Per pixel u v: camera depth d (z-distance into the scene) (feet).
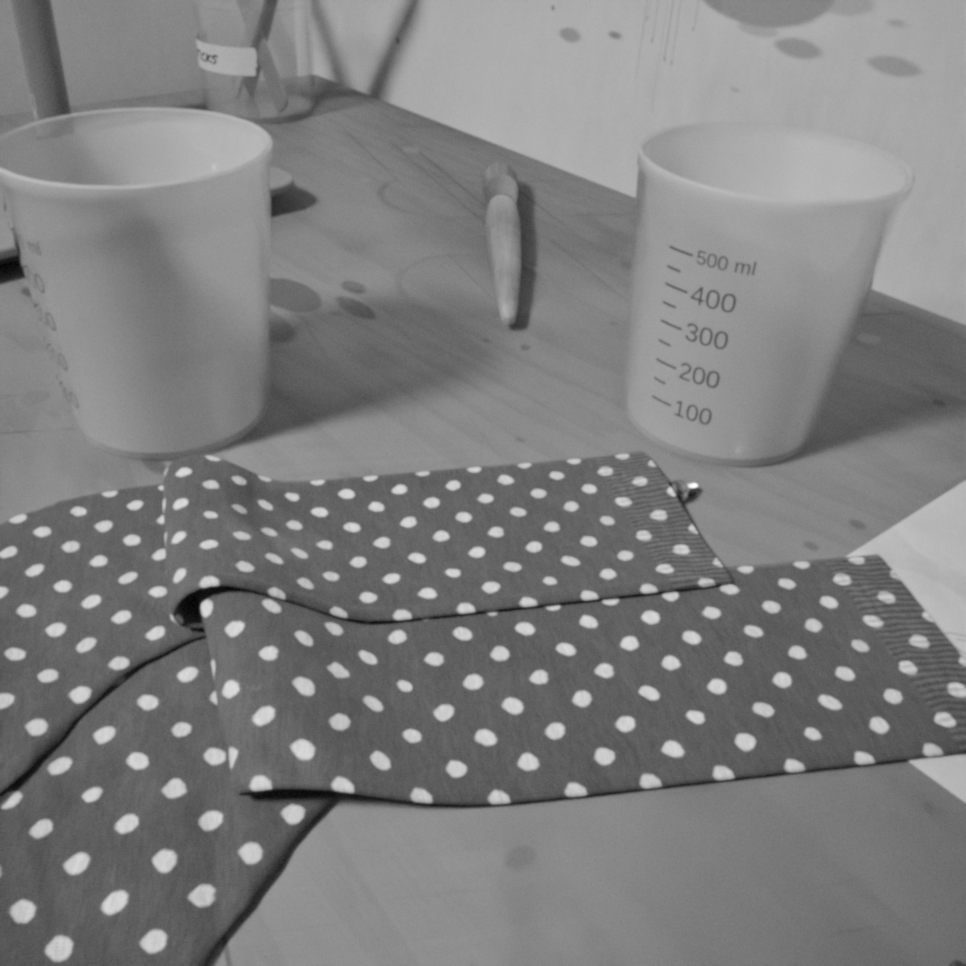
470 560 1.019
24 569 0.987
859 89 1.616
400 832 0.758
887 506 1.140
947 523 1.112
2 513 1.078
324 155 2.218
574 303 1.587
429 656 0.902
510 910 0.707
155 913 0.686
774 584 1.002
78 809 0.752
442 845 0.749
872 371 1.421
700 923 0.703
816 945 0.692
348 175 2.103
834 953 0.687
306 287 1.604
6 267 1.639
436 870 0.731
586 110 2.118
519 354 1.432
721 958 0.682
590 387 1.356
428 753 0.802
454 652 0.907
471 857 0.741
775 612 0.966
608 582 0.987
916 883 0.735
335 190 2.018
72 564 0.995
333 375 1.362
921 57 1.521
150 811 0.752
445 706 0.853
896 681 0.893
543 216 1.926
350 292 1.597
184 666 0.883
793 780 0.810
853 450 1.240
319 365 1.385
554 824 0.768
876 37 1.566
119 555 1.010
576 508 1.103
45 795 0.764
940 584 1.022
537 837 0.758
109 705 0.843
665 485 1.131
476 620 0.945
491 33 2.278
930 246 1.606
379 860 0.737
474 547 1.038
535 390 1.344
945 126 1.525
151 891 0.700
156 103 2.552
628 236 1.848
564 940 0.689
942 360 1.457
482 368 1.393
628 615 0.957
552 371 1.392
